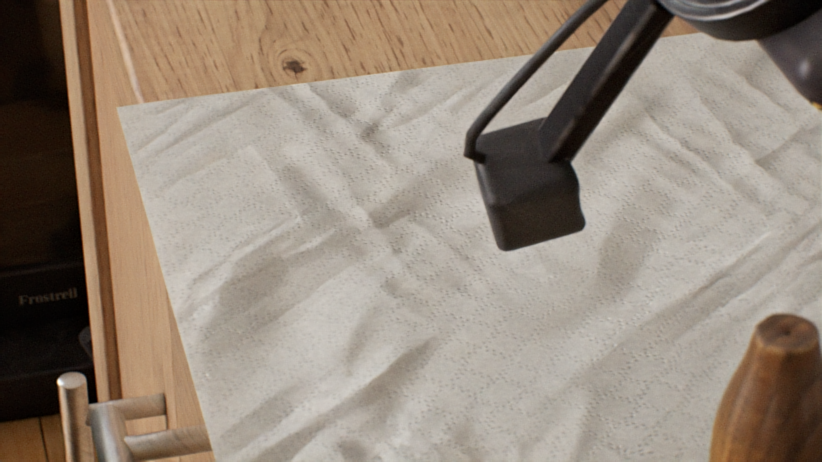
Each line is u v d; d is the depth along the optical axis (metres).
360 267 0.774
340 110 0.857
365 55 0.893
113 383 1.359
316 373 0.727
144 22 0.915
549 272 0.770
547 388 0.720
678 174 0.819
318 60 0.890
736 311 0.752
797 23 0.553
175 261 0.779
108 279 1.321
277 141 0.840
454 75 0.878
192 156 0.832
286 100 0.863
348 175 0.821
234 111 0.857
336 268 0.774
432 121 0.850
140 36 0.906
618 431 0.702
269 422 0.708
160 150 0.836
